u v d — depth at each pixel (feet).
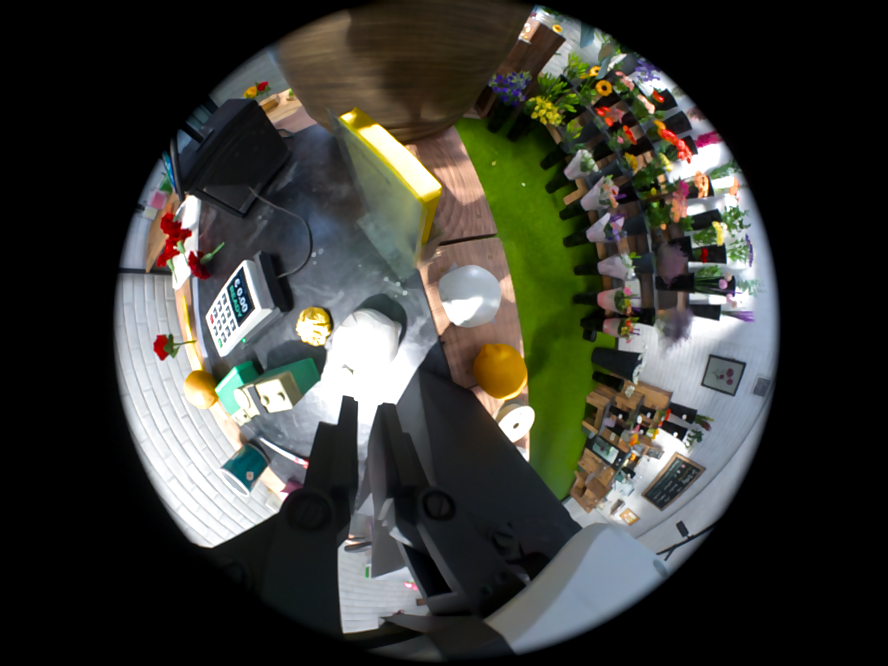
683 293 2.114
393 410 0.193
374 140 0.177
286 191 0.476
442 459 0.264
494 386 0.648
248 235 0.451
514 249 4.010
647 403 3.850
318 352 0.649
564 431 5.943
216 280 0.411
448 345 0.791
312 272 0.597
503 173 3.635
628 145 1.398
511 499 0.209
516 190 3.824
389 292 0.696
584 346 5.288
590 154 2.102
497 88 1.596
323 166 0.505
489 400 0.894
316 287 0.612
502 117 2.579
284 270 0.554
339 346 0.509
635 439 3.410
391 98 0.247
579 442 6.753
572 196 3.823
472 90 0.280
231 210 0.311
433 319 0.780
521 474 0.300
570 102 1.481
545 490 0.255
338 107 0.230
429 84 0.215
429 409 0.436
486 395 0.884
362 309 0.574
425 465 0.258
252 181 0.322
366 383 0.722
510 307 0.842
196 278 0.334
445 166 0.656
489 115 3.007
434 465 0.240
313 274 0.599
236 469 0.323
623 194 2.110
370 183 0.317
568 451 6.497
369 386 0.728
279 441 0.620
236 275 0.368
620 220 2.542
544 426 5.354
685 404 2.278
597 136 2.121
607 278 3.925
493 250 0.779
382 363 0.570
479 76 0.205
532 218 4.057
